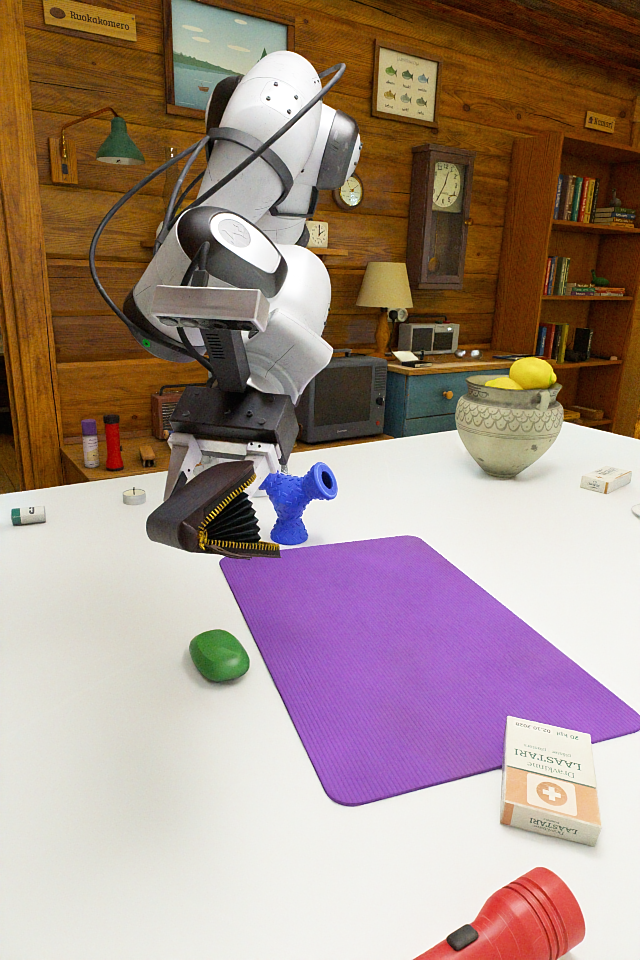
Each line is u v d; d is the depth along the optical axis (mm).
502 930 379
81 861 457
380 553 969
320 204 2663
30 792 515
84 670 672
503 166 3140
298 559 940
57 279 2202
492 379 1411
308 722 600
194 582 868
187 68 2232
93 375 2354
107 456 2079
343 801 512
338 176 888
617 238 3571
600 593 875
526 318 3203
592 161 3450
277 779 537
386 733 589
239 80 828
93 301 2284
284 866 458
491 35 2891
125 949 399
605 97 3390
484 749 573
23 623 756
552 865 466
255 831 486
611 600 857
